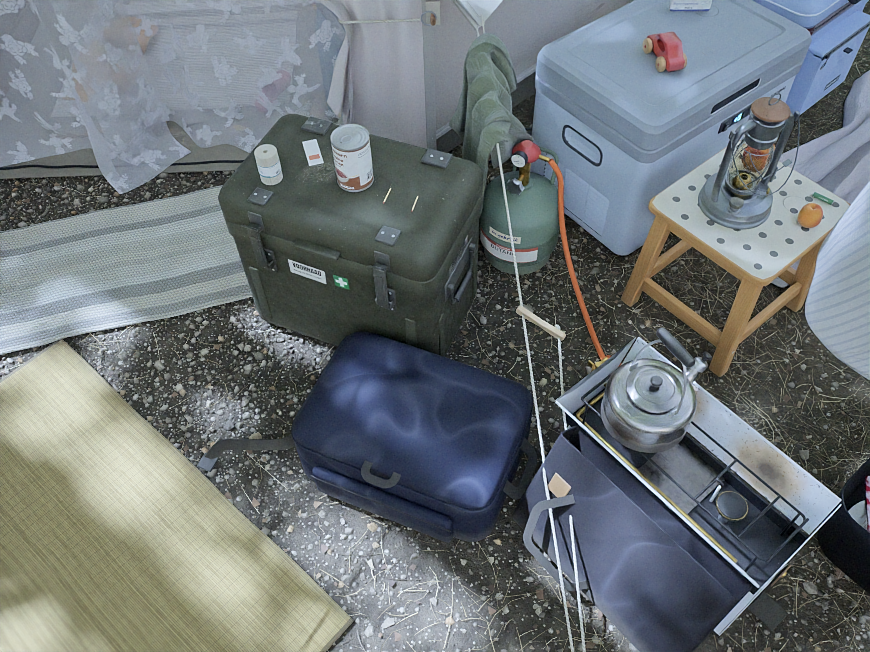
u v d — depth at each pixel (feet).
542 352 6.034
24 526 5.263
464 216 5.182
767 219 5.332
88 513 5.309
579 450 4.886
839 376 5.868
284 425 5.725
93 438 5.654
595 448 4.800
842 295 2.702
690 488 4.766
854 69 8.065
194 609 4.909
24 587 5.016
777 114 4.724
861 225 2.619
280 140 5.492
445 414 4.966
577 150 6.251
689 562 4.272
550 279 6.496
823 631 4.759
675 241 6.719
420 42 6.290
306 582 4.994
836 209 5.374
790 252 5.149
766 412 5.694
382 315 5.452
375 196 5.144
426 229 4.938
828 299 2.758
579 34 6.109
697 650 4.727
